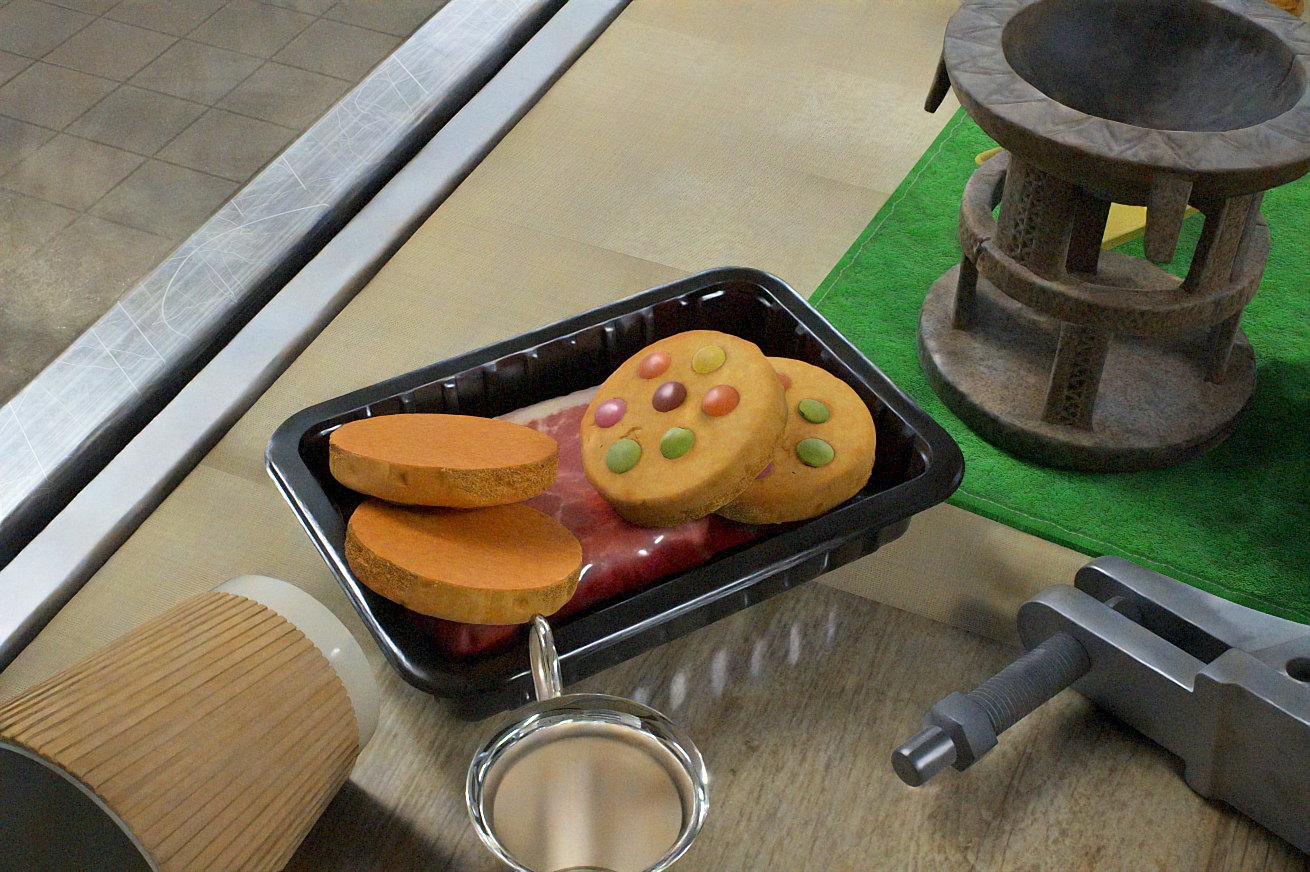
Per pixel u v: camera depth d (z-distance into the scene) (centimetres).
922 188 89.2
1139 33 74.5
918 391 77.3
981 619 67.8
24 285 229.4
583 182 89.3
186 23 281.8
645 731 54.0
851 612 67.8
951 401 75.5
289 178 85.7
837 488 66.9
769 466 66.8
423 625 65.2
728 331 76.9
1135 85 74.2
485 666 59.5
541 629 55.1
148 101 263.9
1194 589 64.5
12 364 217.5
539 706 54.1
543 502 67.9
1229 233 68.7
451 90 92.9
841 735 63.3
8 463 70.0
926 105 72.5
